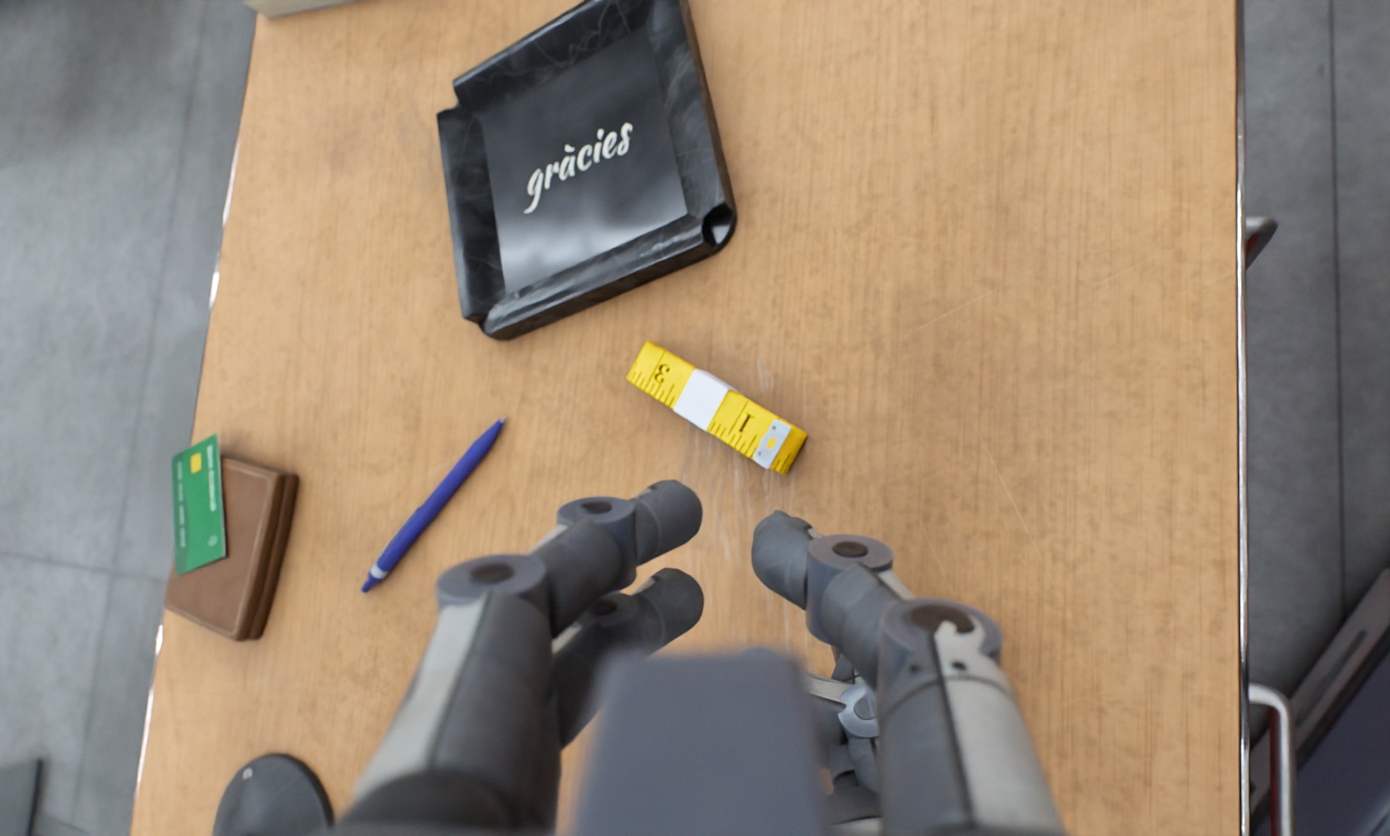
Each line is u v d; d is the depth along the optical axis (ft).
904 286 1.048
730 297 1.164
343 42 1.673
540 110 1.362
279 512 1.501
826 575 0.479
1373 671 2.560
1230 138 0.901
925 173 1.057
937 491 0.991
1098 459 0.915
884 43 1.111
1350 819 2.378
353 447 1.482
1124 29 0.969
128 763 6.413
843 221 1.101
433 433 1.395
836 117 1.128
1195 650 0.847
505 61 1.370
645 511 0.498
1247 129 3.470
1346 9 3.367
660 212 1.218
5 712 7.359
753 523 1.097
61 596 7.212
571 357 1.281
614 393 1.233
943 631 0.380
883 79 1.104
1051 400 0.947
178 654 1.630
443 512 1.358
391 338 1.478
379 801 0.226
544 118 1.355
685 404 1.092
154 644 6.483
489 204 1.379
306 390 1.566
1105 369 0.925
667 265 1.183
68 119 8.478
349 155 1.610
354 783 1.361
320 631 1.452
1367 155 3.261
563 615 0.401
